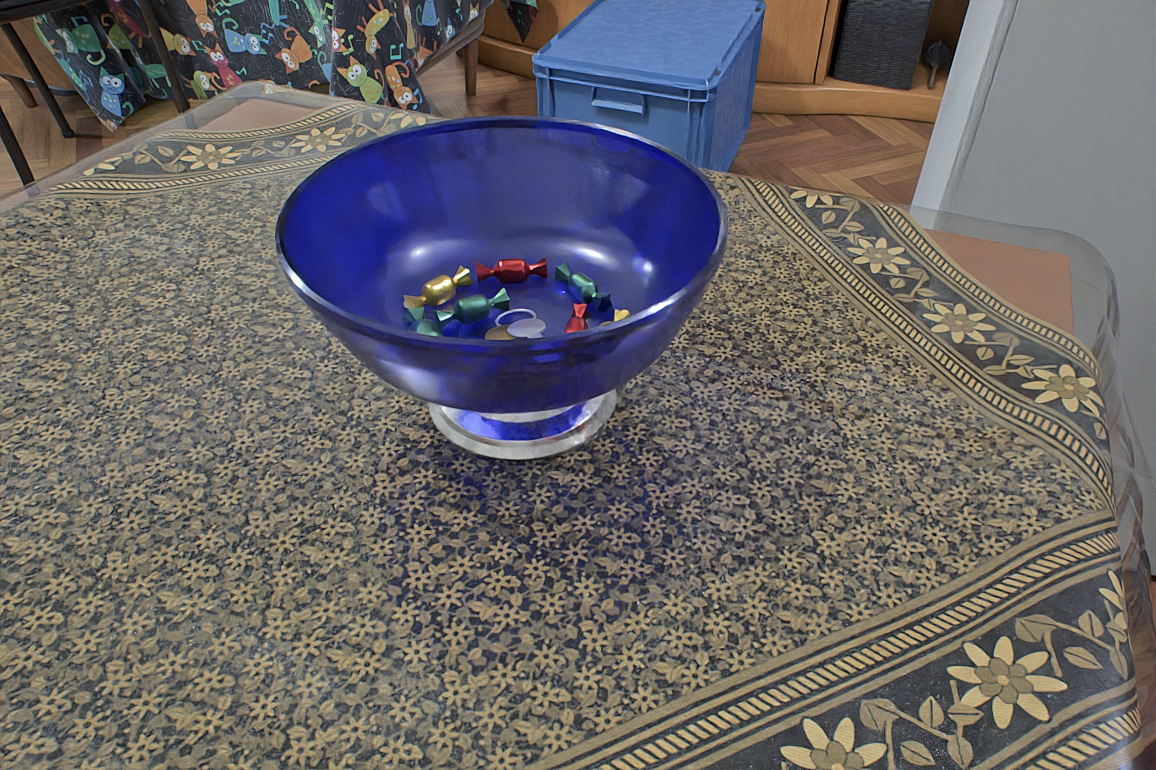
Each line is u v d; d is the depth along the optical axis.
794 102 2.334
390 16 1.721
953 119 0.982
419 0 1.903
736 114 2.114
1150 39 0.781
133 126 2.181
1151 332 0.961
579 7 2.325
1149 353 0.978
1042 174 0.883
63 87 2.110
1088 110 0.832
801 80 2.322
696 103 1.711
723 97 1.889
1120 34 0.784
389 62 1.775
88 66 1.937
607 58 1.776
